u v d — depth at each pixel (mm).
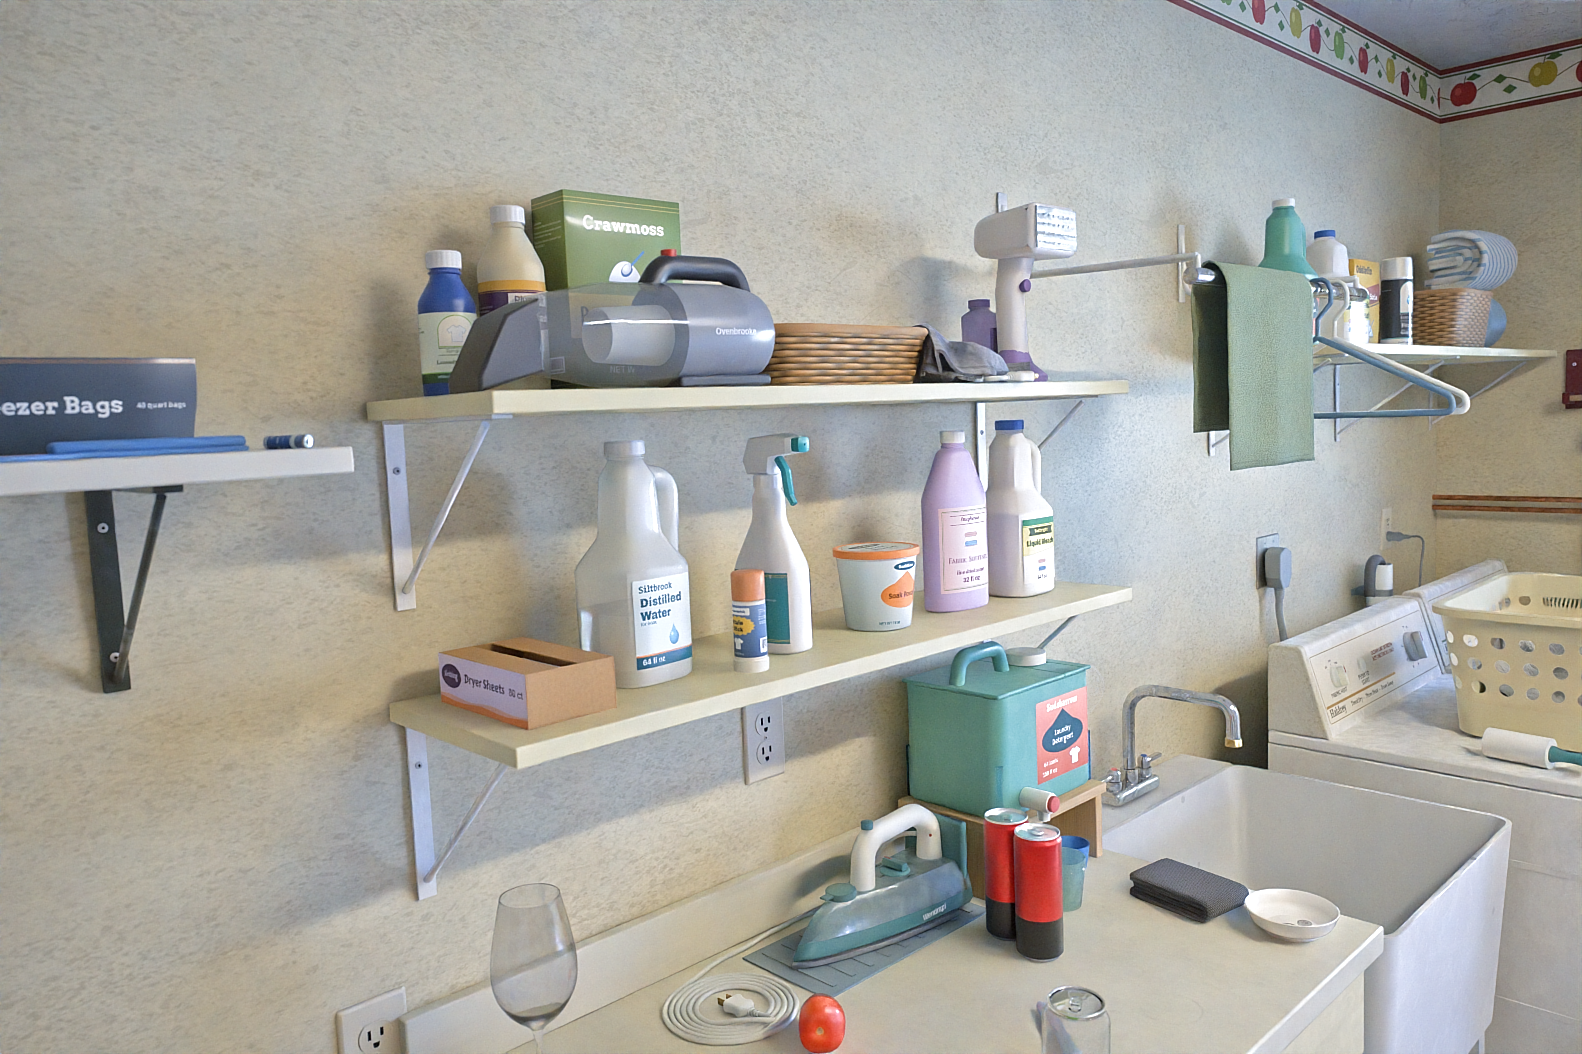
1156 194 2144
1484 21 2823
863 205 1585
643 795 1354
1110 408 2057
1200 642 2331
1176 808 2026
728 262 1164
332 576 1087
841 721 1590
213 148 1001
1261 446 1685
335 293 1080
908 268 1656
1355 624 2367
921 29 1657
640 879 1356
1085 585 1676
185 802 1004
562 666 1131
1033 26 1851
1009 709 1513
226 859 1029
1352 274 2463
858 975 1342
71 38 924
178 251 985
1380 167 2933
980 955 1384
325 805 1090
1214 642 2375
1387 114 2955
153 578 980
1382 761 2068
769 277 1466
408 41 1121
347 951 1110
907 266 1654
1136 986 1295
